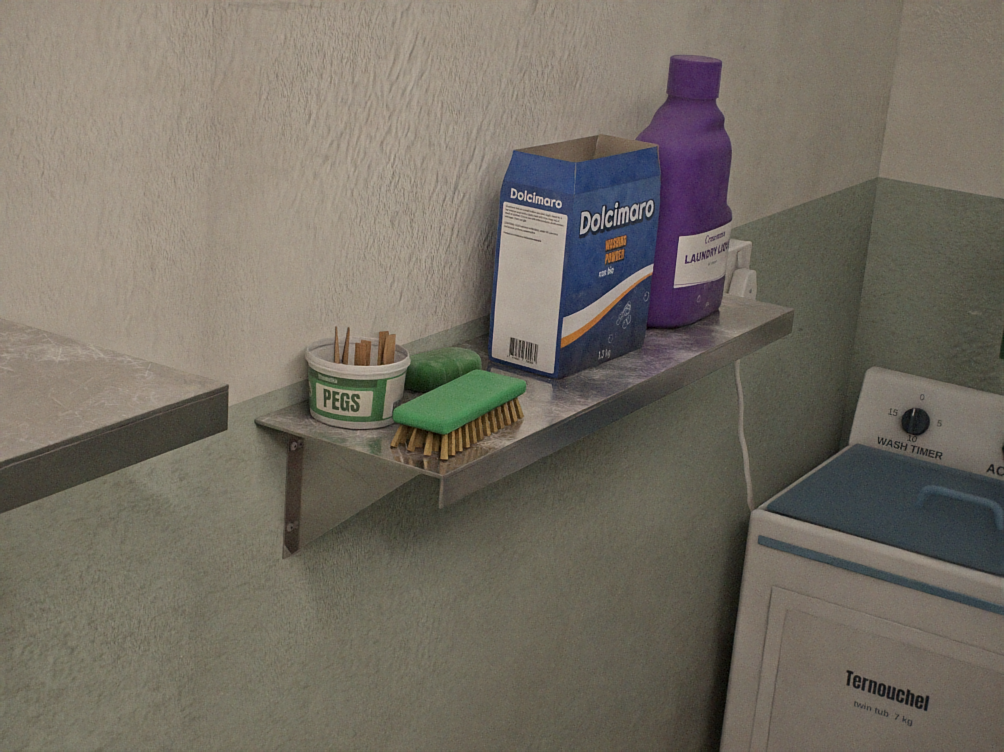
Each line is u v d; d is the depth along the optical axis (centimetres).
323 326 160.2
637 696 243.7
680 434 235.9
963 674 234.7
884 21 267.1
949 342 280.4
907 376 275.5
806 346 270.0
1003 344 249.5
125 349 138.2
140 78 132.8
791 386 268.3
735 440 253.5
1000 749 234.2
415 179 167.7
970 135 271.5
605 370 176.1
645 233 179.1
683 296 191.7
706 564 254.7
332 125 154.6
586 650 225.7
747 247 230.6
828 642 244.5
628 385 171.9
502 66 176.5
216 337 147.5
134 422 99.8
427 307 174.6
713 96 190.1
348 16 153.0
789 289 258.4
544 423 159.1
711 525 253.0
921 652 237.3
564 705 223.7
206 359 147.0
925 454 271.7
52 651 138.8
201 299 144.7
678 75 189.4
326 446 158.5
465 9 168.4
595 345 176.0
